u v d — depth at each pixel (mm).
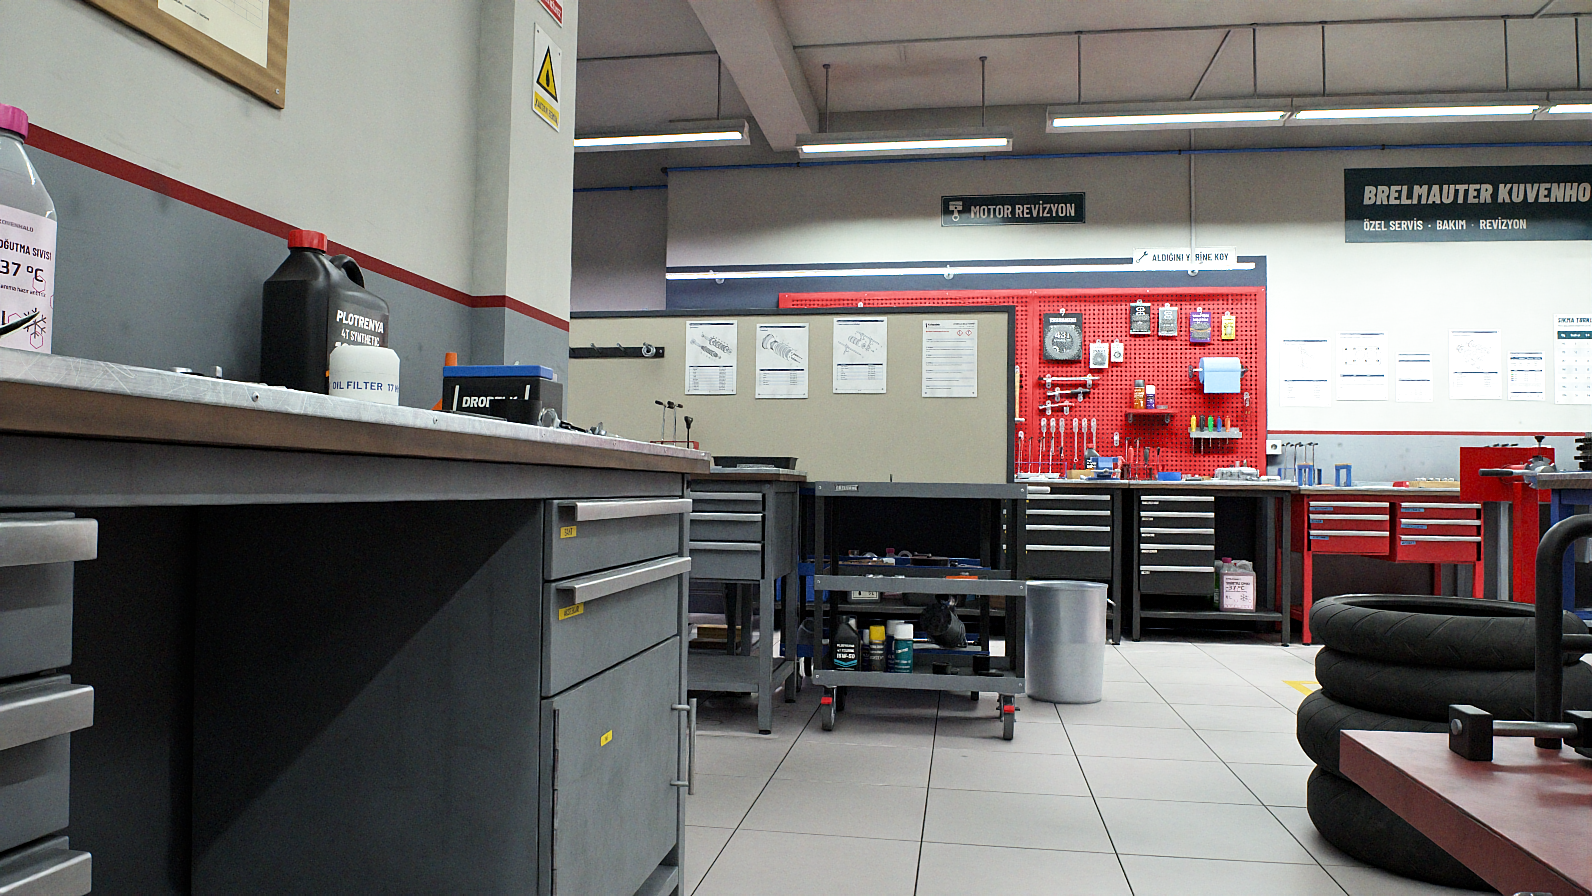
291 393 702
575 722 1300
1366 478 6128
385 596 1267
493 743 1237
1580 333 5949
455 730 1246
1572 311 5963
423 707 1254
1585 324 5945
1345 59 5722
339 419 760
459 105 2066
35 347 822
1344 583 6129
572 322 4256
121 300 1230
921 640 4473
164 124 1293
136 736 1257
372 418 801
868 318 4050
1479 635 2125
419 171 1918
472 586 1248
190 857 1347
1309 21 5269
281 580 1291
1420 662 2199
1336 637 2345
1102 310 6418
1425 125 6134
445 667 1251
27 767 530
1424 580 6054
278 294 1400
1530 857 950
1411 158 6142
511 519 1243
